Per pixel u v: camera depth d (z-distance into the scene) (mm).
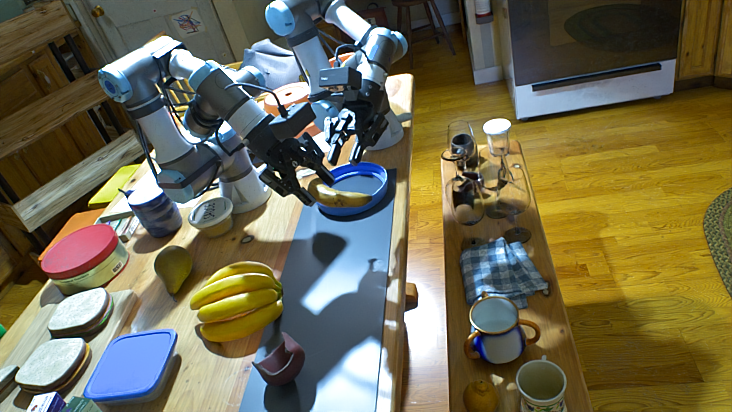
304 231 1178
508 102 3045
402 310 947
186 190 1144
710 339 1564
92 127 3326
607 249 1952
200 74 902
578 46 2504
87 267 1156
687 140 2367
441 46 4007
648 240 1940
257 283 959
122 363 921
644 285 1780
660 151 2349
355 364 851
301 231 1181
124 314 1073
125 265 1236
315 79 1240
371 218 1159
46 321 1110
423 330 1848
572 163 2430
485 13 2993
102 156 2549
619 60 2527
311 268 1070
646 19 2405
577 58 2538
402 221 1130
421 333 1839
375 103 1015
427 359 1746
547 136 2661
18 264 2747
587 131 2614
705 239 1879
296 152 958
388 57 1063
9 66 2742
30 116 2257
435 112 3155
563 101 2681
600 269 1882
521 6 2417
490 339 1091
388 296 961
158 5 3293
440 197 2456
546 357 1030
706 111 2515
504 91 3168
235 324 932
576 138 2587
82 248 1202
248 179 1288
